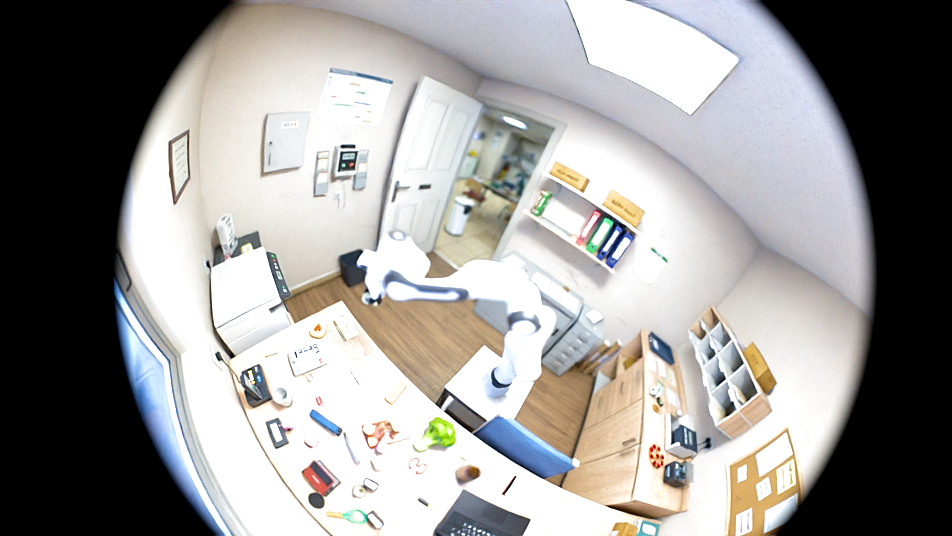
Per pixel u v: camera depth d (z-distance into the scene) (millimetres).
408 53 1028
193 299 251
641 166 1446
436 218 2619
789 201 311
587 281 2057
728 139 481
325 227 1528
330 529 218
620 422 1200
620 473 784
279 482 238
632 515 516
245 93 321
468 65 1487
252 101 403
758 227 829
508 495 584
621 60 535
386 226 1953
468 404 970
